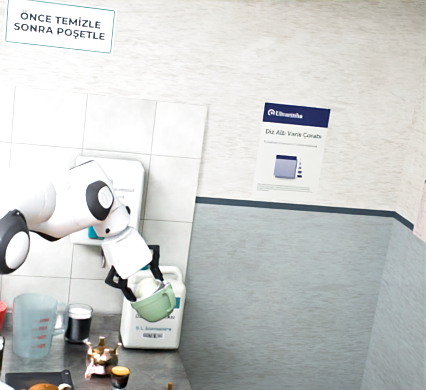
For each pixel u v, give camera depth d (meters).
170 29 2.259
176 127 2.330
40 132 2.255
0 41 2.176
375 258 2.587
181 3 2.246
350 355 2.666
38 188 1.533
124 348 2.338
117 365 2.229
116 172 2.222
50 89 2.237
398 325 2.472
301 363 2.636
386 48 2.404
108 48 2.237
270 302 2.553
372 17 2.369
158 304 1.930
